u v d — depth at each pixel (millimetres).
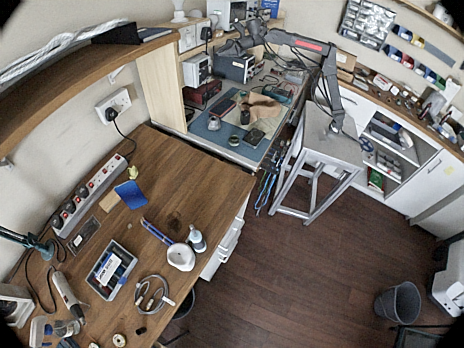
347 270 1153
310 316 973
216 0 624
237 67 1039
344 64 1007
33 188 449
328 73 642
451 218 966
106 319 383
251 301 1044
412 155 1071
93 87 541
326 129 888
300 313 990
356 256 1215
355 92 968
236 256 1223
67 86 254
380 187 1425
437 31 628
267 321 965
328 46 568
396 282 1052
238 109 950
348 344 821
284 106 998
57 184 548
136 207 605
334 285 1093
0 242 339
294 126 2044
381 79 1013
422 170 989
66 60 356
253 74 1192
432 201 1065
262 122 899
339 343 836
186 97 967
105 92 601
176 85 626
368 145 1412
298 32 1287
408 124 890
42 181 479
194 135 827
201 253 541
